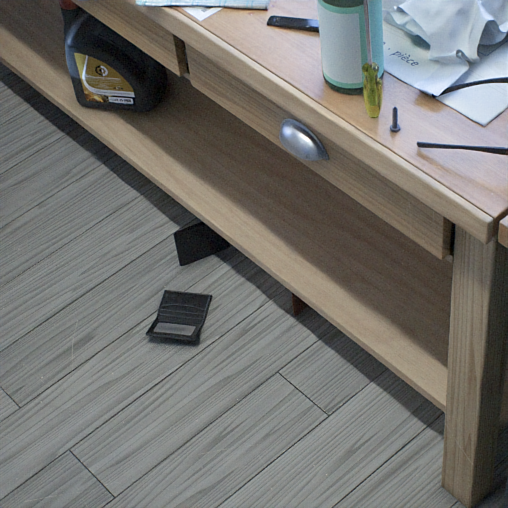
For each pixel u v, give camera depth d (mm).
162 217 2699
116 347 2467
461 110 1670
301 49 1789
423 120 1666
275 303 2508
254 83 1795
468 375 1882
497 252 1647
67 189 2784
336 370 2383
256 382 2380
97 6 2126
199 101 2672
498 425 2018
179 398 2371
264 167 2518
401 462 2234
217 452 2282
